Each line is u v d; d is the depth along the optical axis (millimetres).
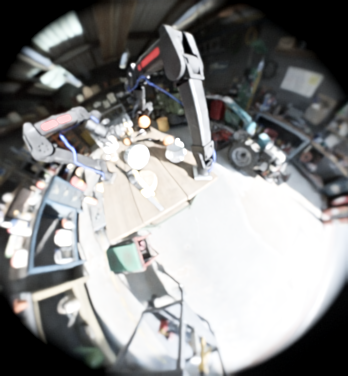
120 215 329
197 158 267
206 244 798
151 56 81
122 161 535
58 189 907
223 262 646
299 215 542
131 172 164
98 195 780
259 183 1016
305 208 529
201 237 852
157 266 745
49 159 130
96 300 443
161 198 341
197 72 96
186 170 395
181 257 771
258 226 732
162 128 2258
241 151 1018
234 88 1137
